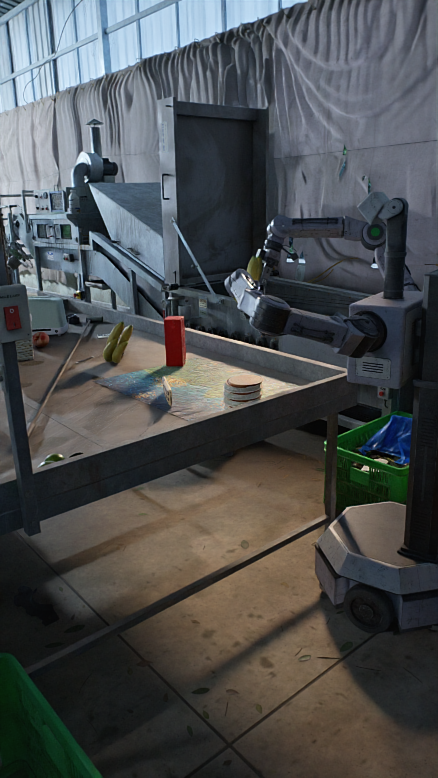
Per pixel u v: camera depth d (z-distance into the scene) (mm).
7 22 9170
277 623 2002
